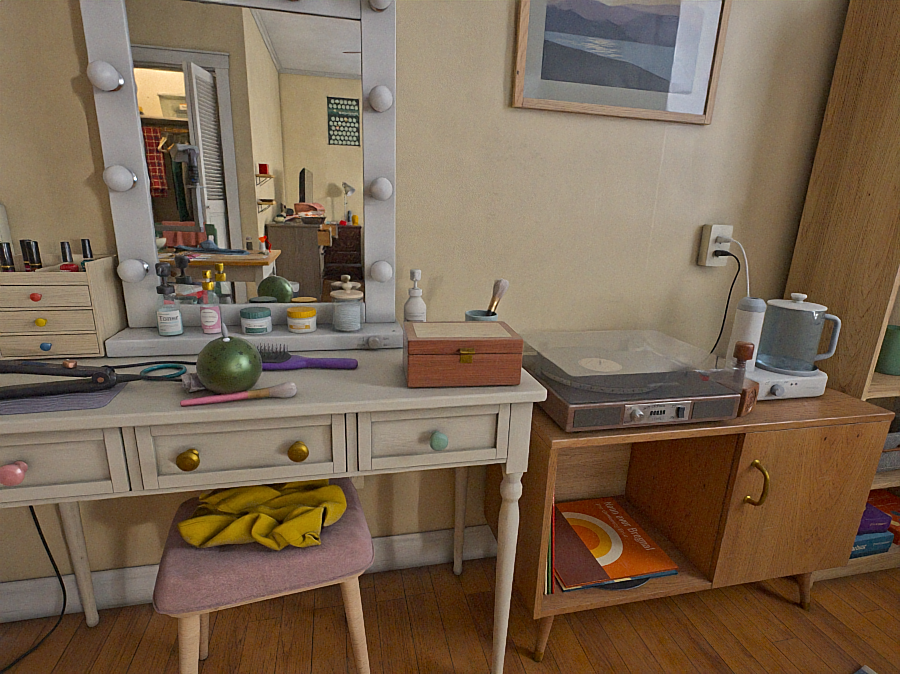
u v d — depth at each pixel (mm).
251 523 905
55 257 1029
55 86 990
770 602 1406
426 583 1431
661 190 1353
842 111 1318
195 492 1290
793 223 1481
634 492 1520
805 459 1164
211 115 996
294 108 1026
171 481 798
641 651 1236
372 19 1007
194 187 1025
